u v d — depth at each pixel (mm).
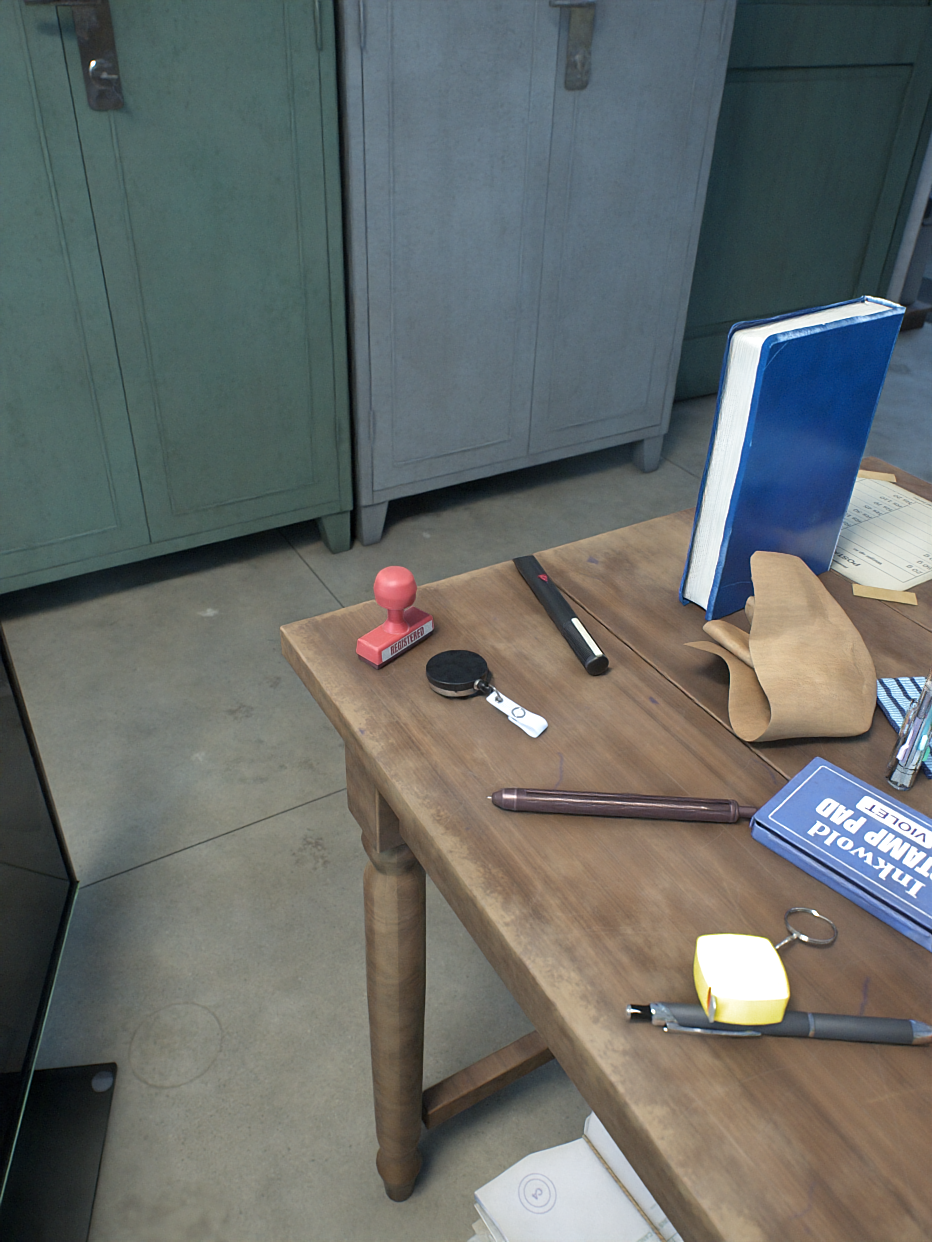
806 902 498
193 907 1406
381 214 1864
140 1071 1201
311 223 1804
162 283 1722
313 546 2255
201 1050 1226
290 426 1996
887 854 506
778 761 585
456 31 1761
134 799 1579
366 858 1491
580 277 2177
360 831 1536
